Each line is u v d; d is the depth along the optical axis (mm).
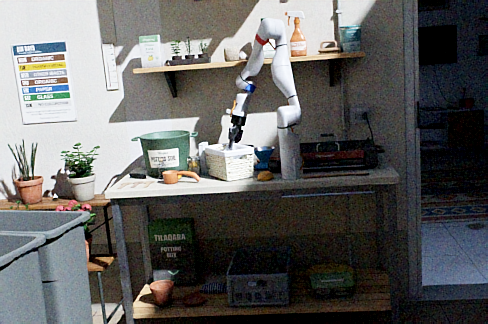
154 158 2905
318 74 3057
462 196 5241
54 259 2126
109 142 3233
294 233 3255
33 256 2002
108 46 3111
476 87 7124
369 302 2802
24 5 3110
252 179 2724
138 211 3306
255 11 3016
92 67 3151
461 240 4160
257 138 3158
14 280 1910
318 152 2749
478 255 3861
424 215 4781
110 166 3263
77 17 3100
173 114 3169
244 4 3013
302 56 2878
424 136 7282
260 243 3285
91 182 3143
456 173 6098
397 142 3098
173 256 3133
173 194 2679
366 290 2938
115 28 3095
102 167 3268
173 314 2852
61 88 3184
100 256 3092
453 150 7297
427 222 4599
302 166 2675
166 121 3180
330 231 3235
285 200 3219
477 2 6914
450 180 5833
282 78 2634
